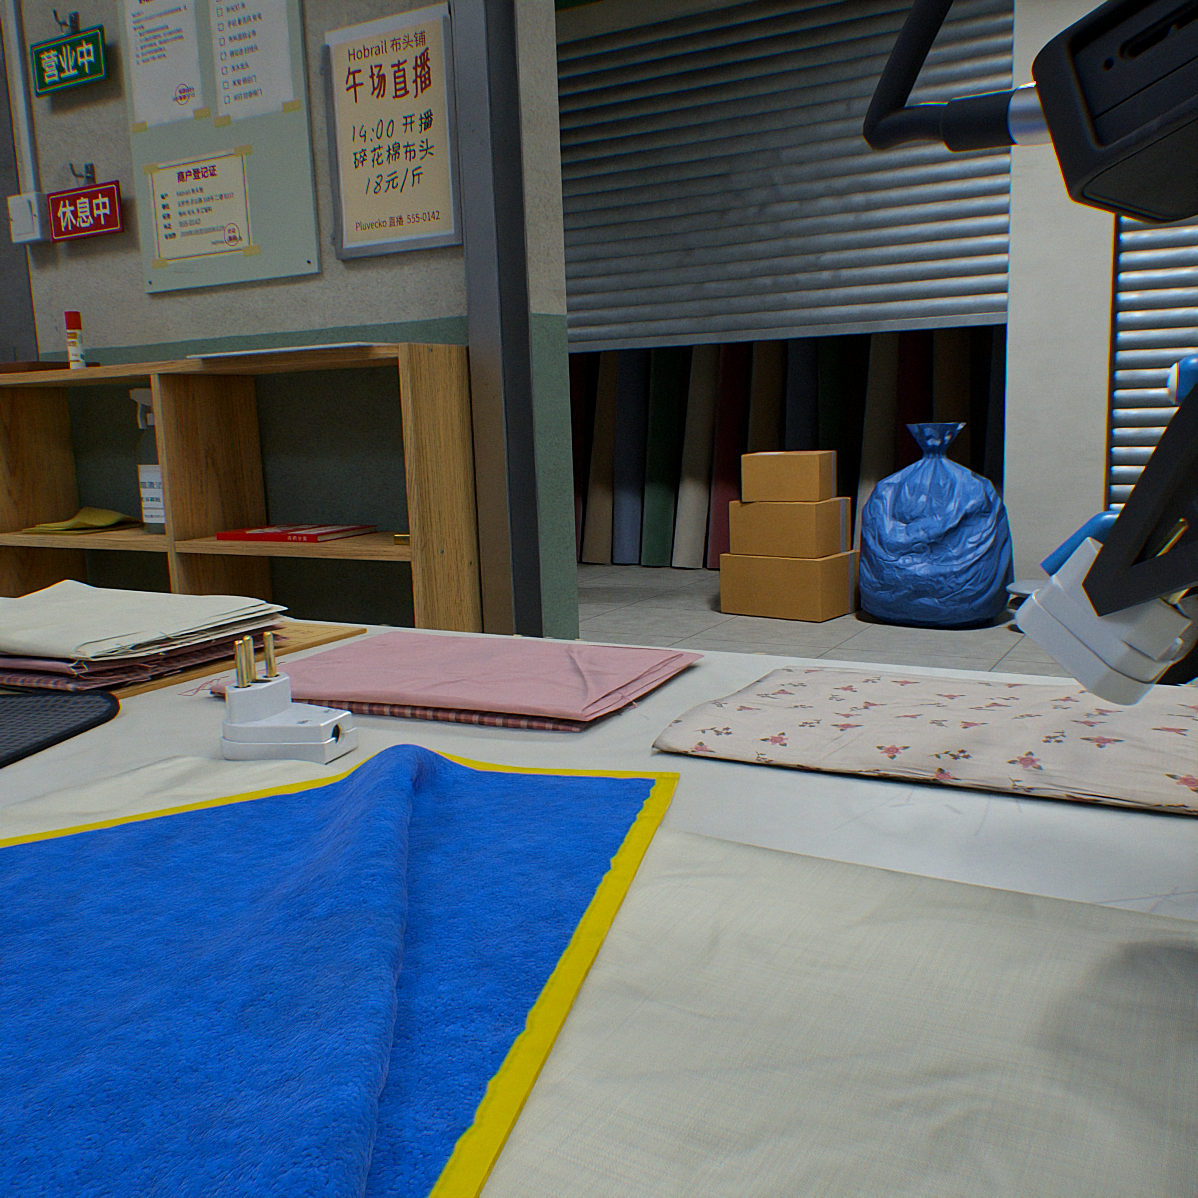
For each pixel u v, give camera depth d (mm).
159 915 330
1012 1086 237
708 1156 218
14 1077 247
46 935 320
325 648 723
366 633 769
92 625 645
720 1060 250
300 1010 262
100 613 686
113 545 1968
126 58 2053
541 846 369
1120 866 346
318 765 457
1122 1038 253
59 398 2258
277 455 2040
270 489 2062
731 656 657
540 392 1793
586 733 511
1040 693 526
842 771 437
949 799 410
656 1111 233
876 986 280
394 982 274
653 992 280
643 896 335
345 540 1804
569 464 1878
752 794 423
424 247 1801
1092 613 322
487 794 425
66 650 594
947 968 287
